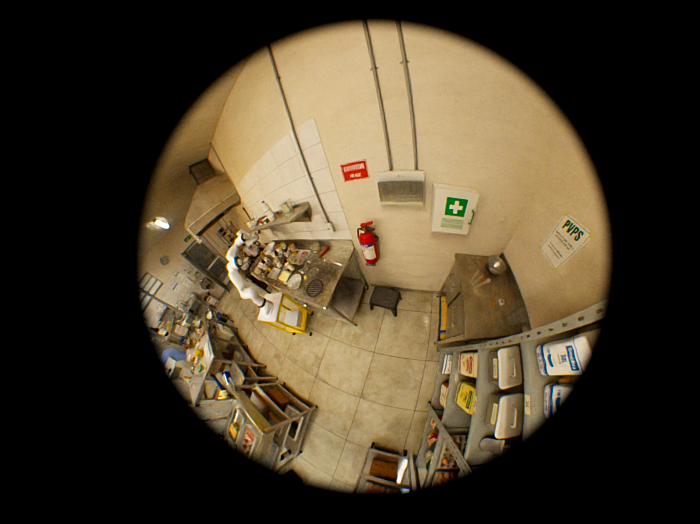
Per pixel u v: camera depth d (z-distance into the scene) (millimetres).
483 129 278
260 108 281
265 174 767
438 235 930
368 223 904
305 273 1147
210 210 665
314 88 256
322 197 913
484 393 243
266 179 813
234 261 695
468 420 265
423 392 790
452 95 210
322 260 1234
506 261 708
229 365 695
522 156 256
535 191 331
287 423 324
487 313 572
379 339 1359
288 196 955
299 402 666
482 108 197
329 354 1265
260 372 952
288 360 1171
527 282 454
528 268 459
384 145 535
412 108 320
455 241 916
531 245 436
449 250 1008
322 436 434
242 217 1447
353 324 1449
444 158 497
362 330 1474
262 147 550
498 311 548
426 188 682
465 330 555
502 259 768
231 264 680
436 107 288
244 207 1216
